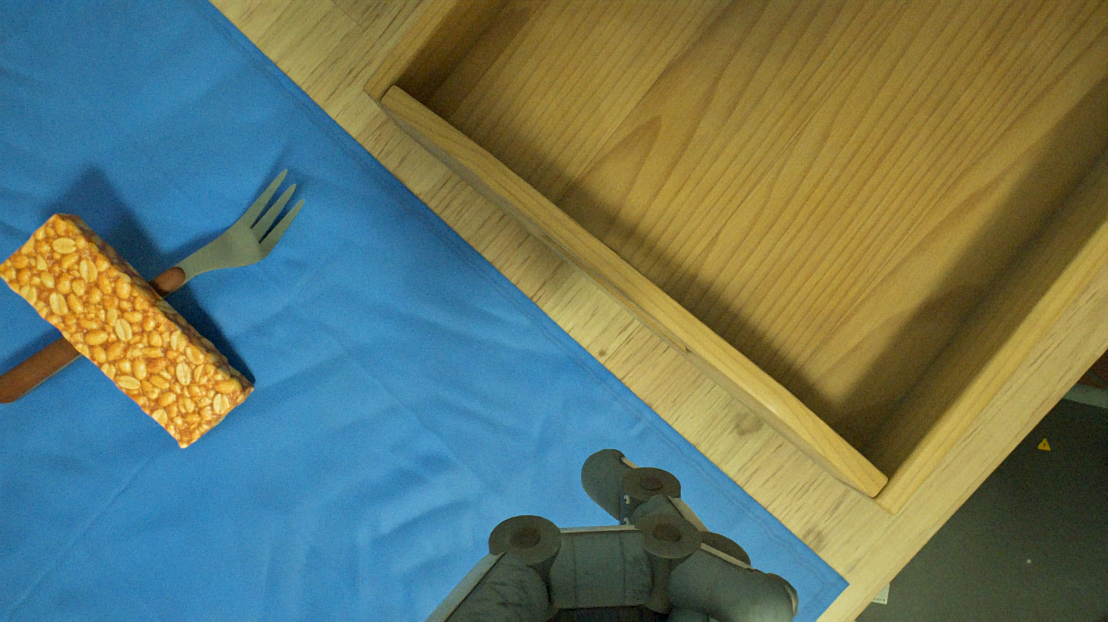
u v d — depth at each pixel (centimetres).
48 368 28.7
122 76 30.7
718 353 21.8
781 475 27.4
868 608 87.9
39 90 31.0
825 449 22.1
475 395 28.6
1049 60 26.4
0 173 31.0
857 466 22.4
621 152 27.7
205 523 29.3
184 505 29.4
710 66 27.5
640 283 22.1
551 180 27.9
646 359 28.1
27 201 30.8
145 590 29.4
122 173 30.4
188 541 29.3
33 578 29.8
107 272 26.5
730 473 27.6
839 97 27.0
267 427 29.3
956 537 87.4
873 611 87.9
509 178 22.7
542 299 28.6
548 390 28.3
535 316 28.5
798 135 27.1
